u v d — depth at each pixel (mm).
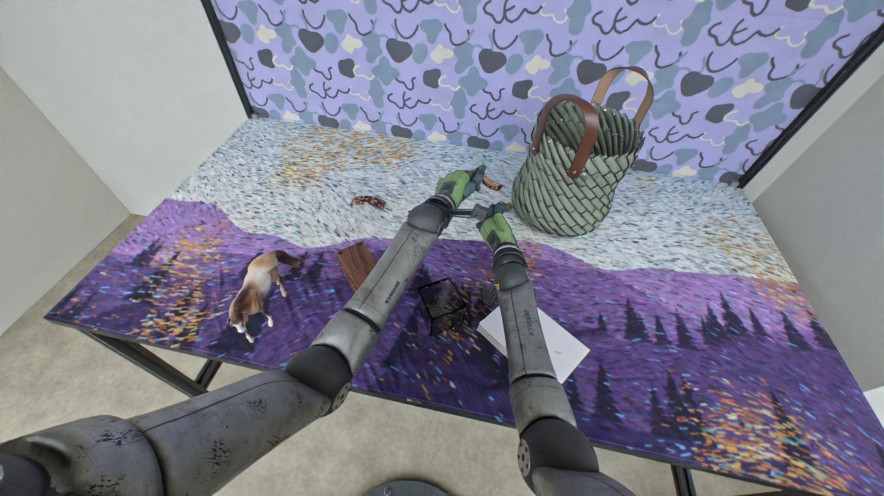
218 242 877
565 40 883
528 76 967
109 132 1532
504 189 1039
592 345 725
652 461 1271
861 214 841
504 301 630
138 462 215
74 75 1332
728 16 784
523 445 433
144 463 218
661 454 599
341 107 1161
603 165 718
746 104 910
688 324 763
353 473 1222
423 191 1023
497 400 649
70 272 1732
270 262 691
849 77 807
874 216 813
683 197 1038
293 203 975
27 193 1519
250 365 682
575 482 343
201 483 259
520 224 947
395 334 729
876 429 635
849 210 869
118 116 1449
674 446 608
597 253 888
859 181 858
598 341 731
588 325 755
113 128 1508
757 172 1021
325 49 1025
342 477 1214
